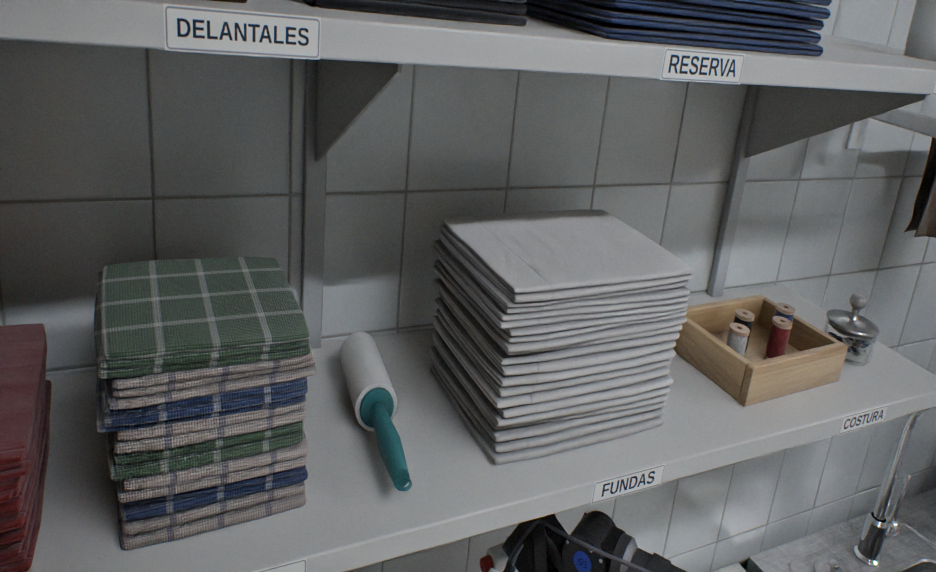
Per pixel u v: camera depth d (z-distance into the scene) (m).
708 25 0.639
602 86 0.976
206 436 0.570
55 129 0.698
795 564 1.461
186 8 0.429
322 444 0.720
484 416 0.749
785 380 0.916
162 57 0.721
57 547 0.565
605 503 1.242
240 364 0.570
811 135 1.010
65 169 0.712
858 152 1.270
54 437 0.677
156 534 0.579
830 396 0.943
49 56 0.678
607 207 1.045
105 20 0.412
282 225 0.830
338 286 0.886
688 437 0.816
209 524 0.597
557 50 0.555
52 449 0.662
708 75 0.631
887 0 1.186
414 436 0.751
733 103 1.097
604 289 0.714
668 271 0.756
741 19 0.658
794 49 0.701
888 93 0.905
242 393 0.573
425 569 1.095
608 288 0.716
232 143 0.777
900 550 1.543
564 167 0.988
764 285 1.262
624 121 1.012
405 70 0.842
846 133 1.239
